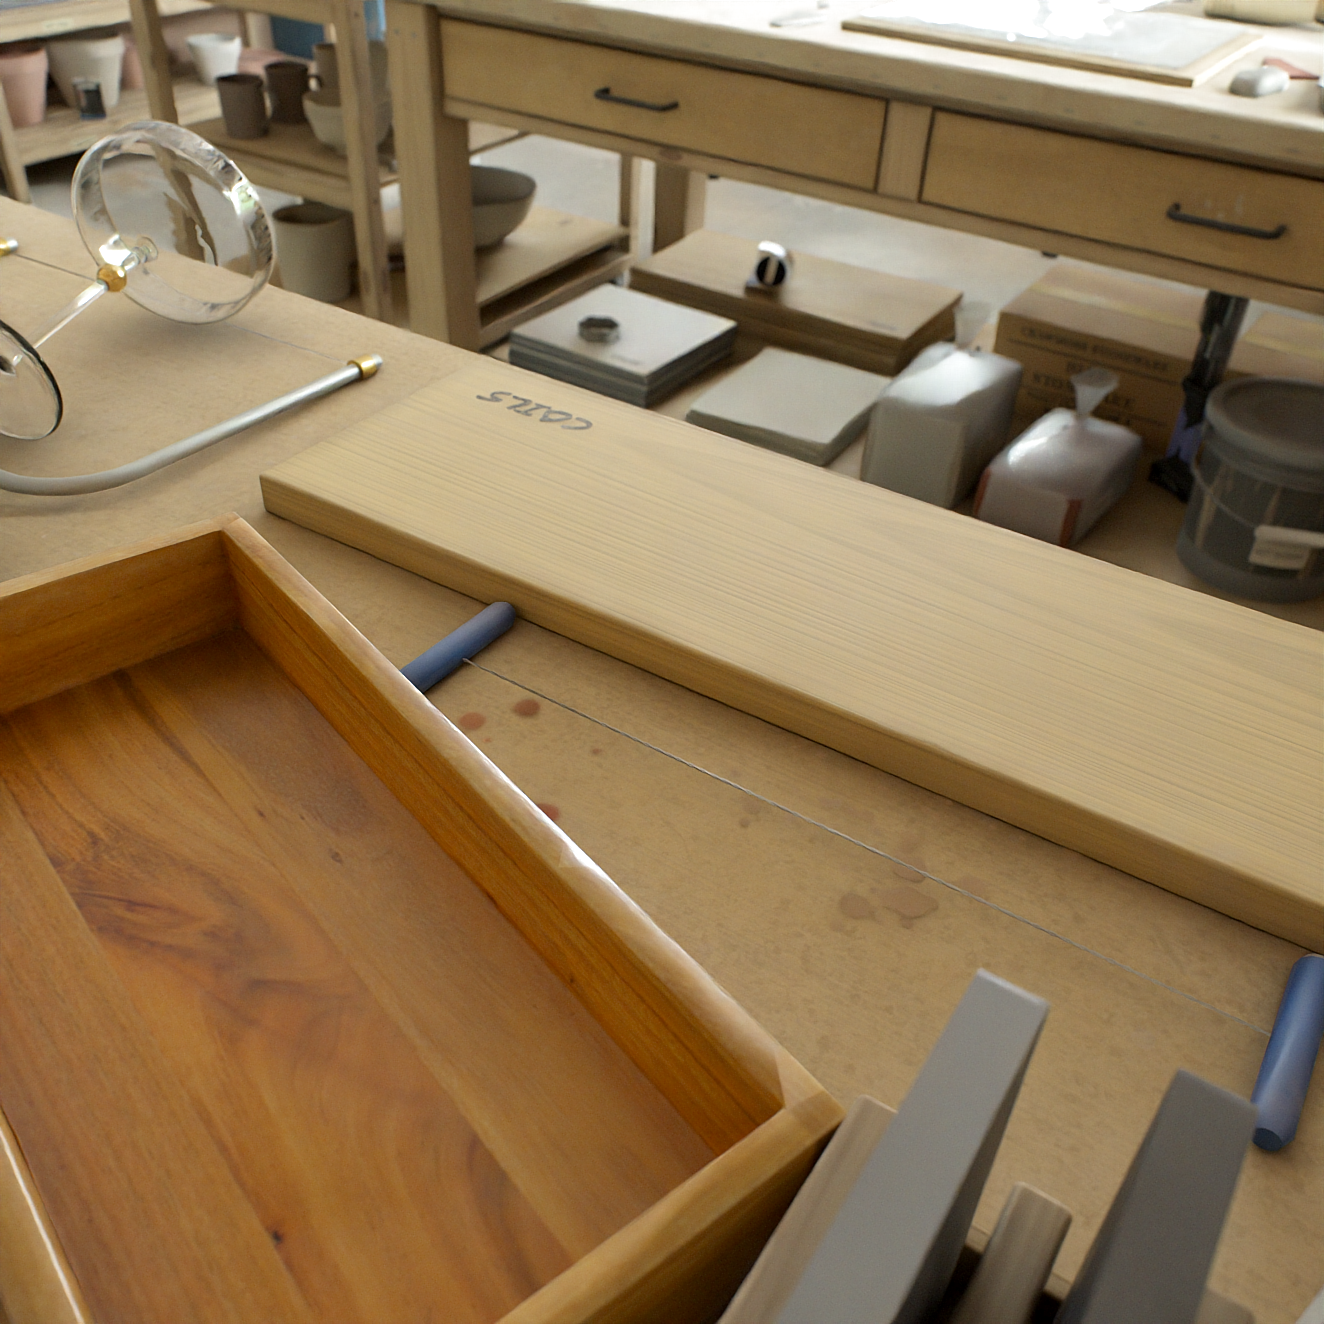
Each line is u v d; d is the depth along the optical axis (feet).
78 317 2.329
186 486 1.852
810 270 8.321
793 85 5.467
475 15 6.192
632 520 1.702
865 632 1.514
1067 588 1.609
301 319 2.360
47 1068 1.024
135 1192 0.942
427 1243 0.920
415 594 1.652
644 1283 0.778
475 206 8.844
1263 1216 1.002
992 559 1.658
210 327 2.315
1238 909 1.240
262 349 2.247
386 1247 0.916
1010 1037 0.666
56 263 2.540
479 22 6.236
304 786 1.297
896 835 1.329
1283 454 5.304
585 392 2.156
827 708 1.403
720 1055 0.917
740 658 1.463
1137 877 1.289
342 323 2.353
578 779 1.380
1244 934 1.237
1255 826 1.271
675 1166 0.976
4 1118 0.949
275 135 7.965
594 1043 1.062
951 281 10.951
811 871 1.283
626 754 1.415
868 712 1.393
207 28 14.211
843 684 1.431
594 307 7.745
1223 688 1.452
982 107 5.073
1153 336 6.822
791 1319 0.545
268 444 1.965
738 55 5.397
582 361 7.208
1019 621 1.545
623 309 7.737
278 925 1.150
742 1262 0.877
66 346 2.225
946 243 11.743
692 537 1.673
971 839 1.328
